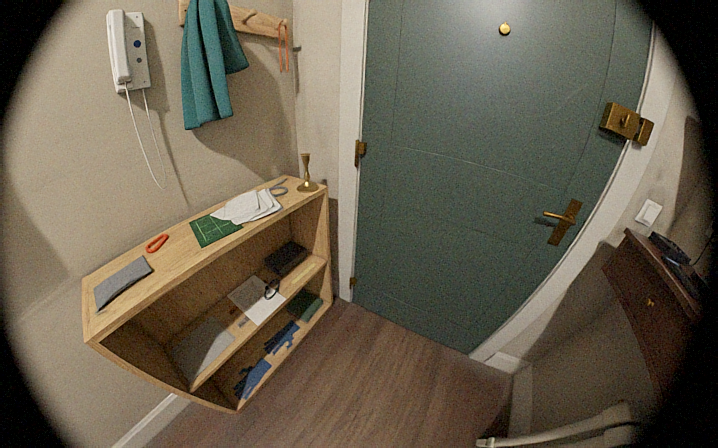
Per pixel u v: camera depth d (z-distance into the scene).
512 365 0.822
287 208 0.628
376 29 0.501
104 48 0.194
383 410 0.775
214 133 0.564
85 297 0.247
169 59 0.346
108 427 0.285
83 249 0.291
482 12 0.336
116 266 0.345
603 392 0.278
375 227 0.922
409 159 0.684
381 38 0.511
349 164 0.813
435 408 0.764
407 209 0.792
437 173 0.653
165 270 0.365
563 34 0.251
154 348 0.447
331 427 0.701
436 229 0.761
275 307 0.756
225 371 0.802
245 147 0.692
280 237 1.000
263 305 0.758
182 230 0.500
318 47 0.625
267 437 0.627
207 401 0.489
